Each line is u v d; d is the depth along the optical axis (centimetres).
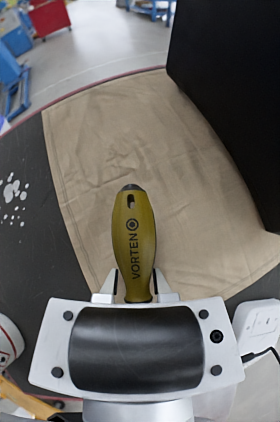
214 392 22.8
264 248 14.5
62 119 17.5
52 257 15.4
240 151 12.6
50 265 15.3
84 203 15.8
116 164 16.2
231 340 5.9
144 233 11.8
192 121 16.7
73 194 15.9
